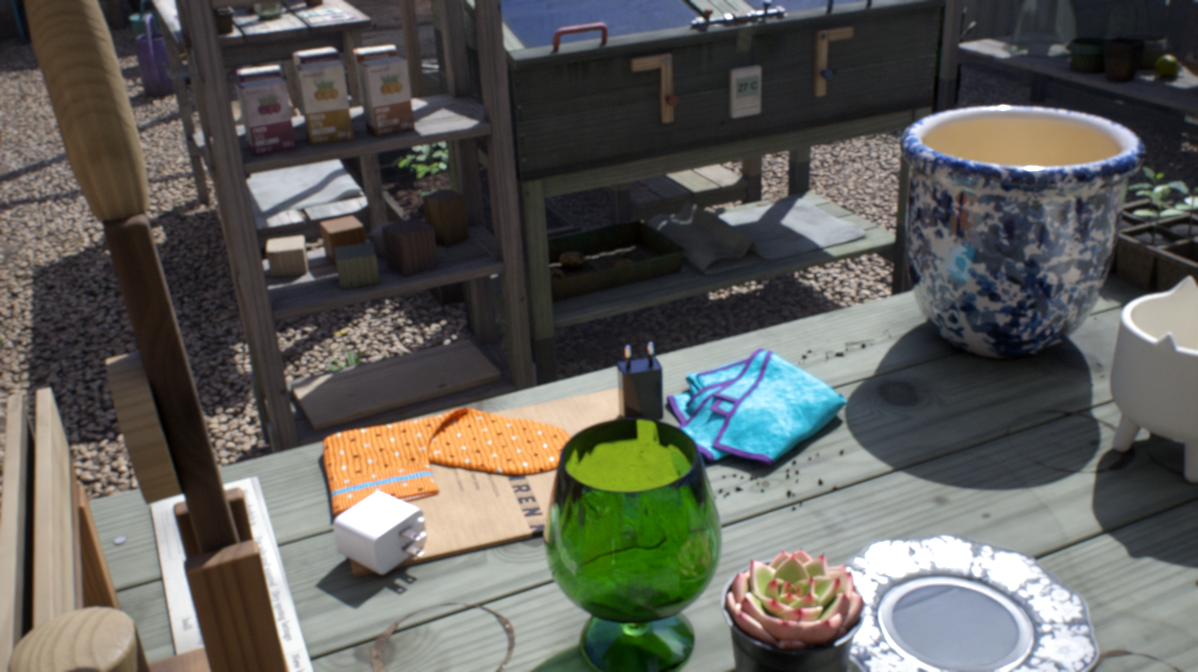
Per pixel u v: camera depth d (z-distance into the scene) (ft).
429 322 9.700
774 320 9.285
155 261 1.205
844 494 2.728
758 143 7.926
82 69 1.111
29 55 20.809
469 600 2.439
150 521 2.765
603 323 9.431
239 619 1.376
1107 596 2.353
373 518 2.529
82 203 12.900
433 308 9.806
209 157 6.972
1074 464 2.796
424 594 2.465
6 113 16.928
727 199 10.736
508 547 2.602
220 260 11.092
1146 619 2.285
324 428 7.278
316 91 6.482
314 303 6.828
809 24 7.628
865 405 3.103
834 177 12.464
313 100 6.497
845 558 2.507
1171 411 2.615
